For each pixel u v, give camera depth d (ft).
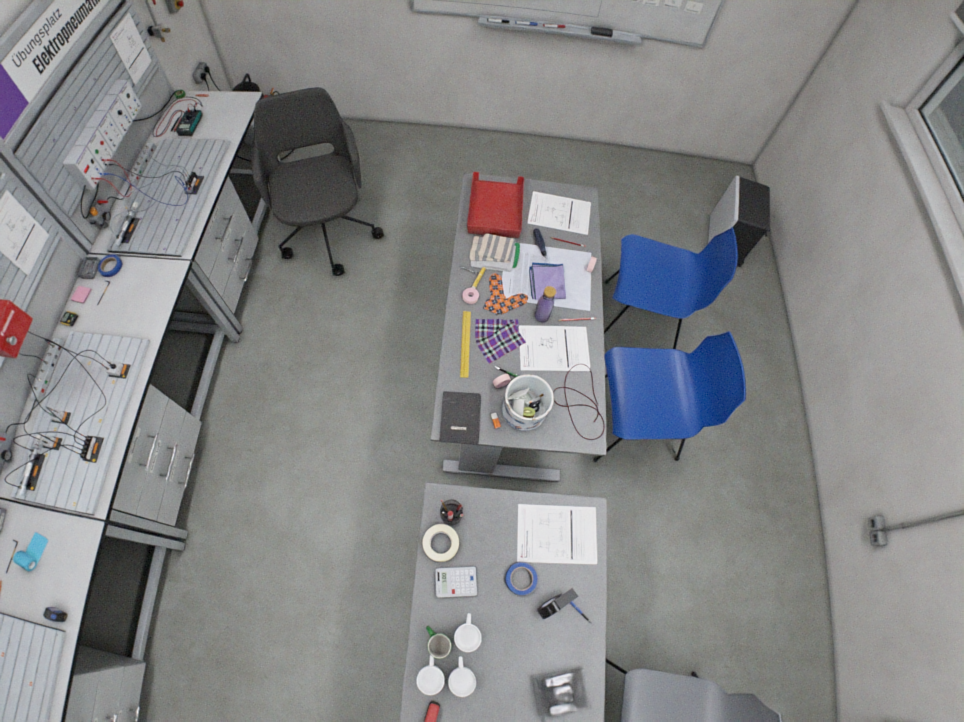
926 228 6.901
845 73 8.821
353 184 9.367
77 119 6.633
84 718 5.340
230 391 9.287
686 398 8.088
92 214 7.284
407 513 8.566
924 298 6.907
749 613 8.091
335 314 10.071
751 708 5.709
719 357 7.601
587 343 7.386
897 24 7.331
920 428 6.784
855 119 8.579
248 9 9.771
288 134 9.038
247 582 7.931
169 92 8.899
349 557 8.211
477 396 6.923
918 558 6.450
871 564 7.373
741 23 9.238
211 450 8.805
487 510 6.339
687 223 11.540
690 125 11.703
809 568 8.432
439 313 10.198
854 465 8.139
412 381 9.569
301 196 9.140
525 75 10.968
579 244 8.094
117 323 6.950
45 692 4.848
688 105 11.203
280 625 7.694
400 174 11.680
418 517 8.549
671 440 9.340
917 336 7.007
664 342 10.194
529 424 6.541
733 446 9.344
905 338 7.256
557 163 12.083
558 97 11.417
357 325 9.995
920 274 7.007
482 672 5.553
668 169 12.238
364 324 10.012
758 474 9.135
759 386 9.895
